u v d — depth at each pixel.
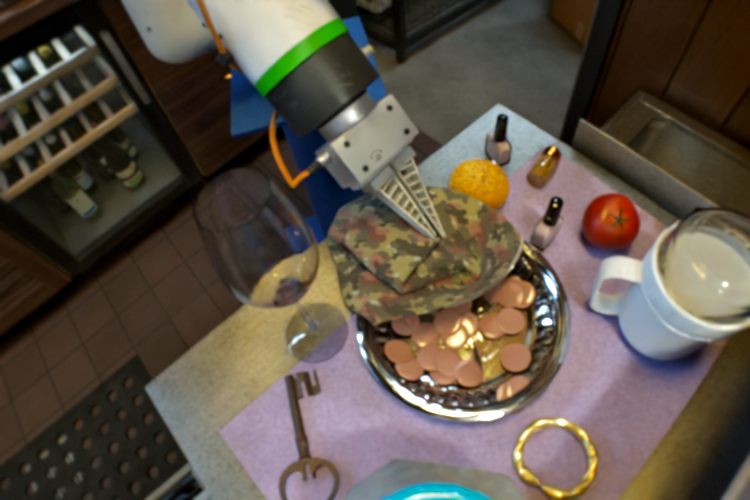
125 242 1.648
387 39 2.007
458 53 2.045
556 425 0.399
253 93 0.849
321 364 0.465
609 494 0.370
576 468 0.385
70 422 1.309
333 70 0.376
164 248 1.637
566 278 0.485
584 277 0.483
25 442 1.295
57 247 1.365
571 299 0.472
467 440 0.411
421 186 0.469
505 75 1.935
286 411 0.442
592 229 0.468
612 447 0.390
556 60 1.964
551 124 1.758
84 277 1.609
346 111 0.406
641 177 0.532
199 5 0.337
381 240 0.472
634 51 0.745
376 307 0.443
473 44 2.073
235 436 0.433
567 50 1.997
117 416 1.316
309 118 0.393
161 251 1.631
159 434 1.279
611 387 0.419
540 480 0.384
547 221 0.470
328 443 0.422
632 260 0.386
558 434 0.403
